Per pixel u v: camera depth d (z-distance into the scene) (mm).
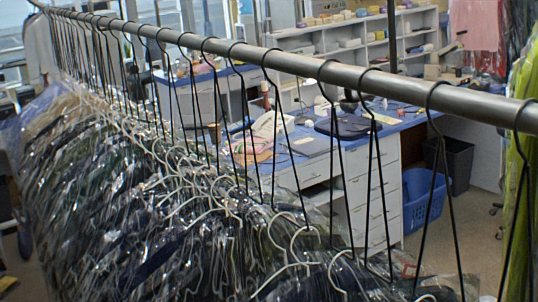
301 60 669
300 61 669
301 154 2809
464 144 4078
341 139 2962
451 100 481
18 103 3983
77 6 6895
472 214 3726
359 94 573
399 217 3293
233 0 8806
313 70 644
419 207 3521
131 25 1195
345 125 3085
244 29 8033
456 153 4155
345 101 3441
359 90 571
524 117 422
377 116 3298
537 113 414
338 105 3474
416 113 3269
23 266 3382
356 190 3020
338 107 3477
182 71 4567
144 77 6523
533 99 430
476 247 3314
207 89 4597
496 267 3080
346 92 616
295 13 7019
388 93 546
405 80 533
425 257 3265
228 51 798
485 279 2978
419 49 4077
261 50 747
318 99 3595
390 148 3135
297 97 3561
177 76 4506
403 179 3887
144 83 6468
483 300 1766
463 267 3119
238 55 789
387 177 3161
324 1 7423
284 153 2837
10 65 6523
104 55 7091
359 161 2996
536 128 414
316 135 3034
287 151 2858
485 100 455
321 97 3593
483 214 3710
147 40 6916
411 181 3936
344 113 3301
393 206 3240
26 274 3286
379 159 598
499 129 3265
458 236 3464
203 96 4244
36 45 5214
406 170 3917
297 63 671
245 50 775
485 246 3313
